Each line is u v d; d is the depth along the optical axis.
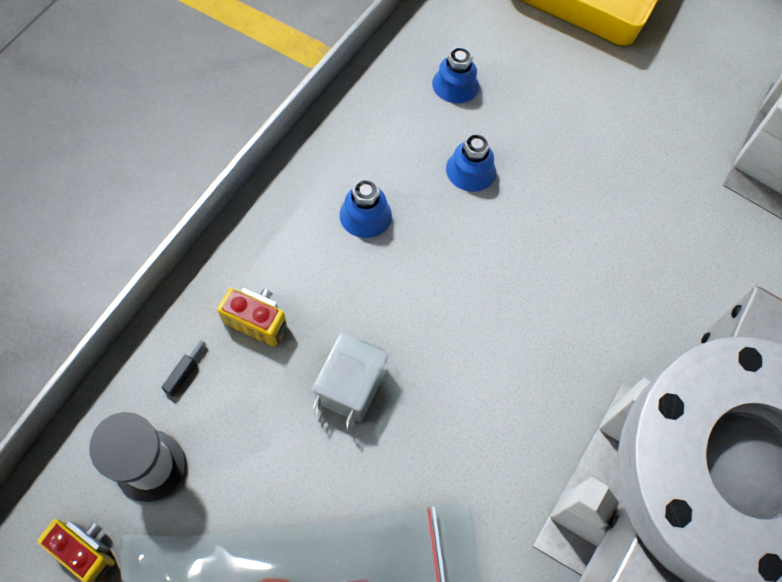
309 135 0.472
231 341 0.417
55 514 0.375
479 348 0.421
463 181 0.458
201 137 1.529
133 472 0.338
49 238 1.426
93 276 1.399
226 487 0.385
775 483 0.296
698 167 0.475
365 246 0.443
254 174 0.459
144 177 1.487
